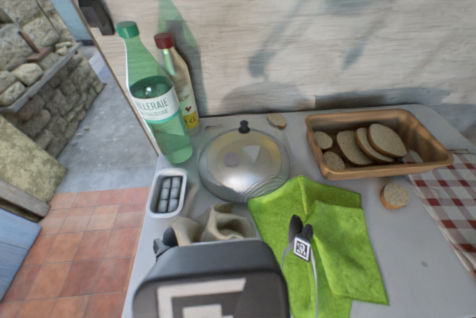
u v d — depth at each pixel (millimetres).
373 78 583
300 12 438
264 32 468
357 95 630
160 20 435
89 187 1329
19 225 1033
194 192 466
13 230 1003
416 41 507
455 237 385
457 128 803
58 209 1232
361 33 489
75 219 1189
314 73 567
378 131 525
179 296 62
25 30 1308
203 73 538
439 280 346
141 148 1543
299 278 350
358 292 335
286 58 516
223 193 427
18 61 1248
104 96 2004
